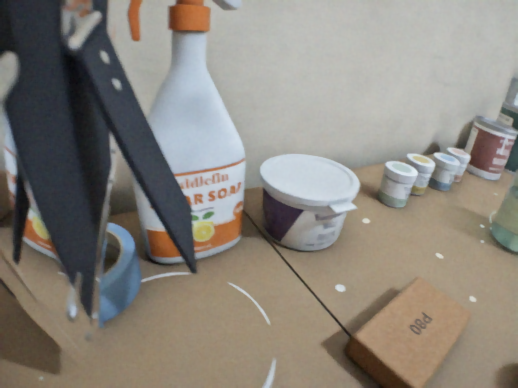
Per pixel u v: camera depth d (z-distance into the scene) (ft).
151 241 0.857
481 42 2.025
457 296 0.903
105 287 0.665
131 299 0.770
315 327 0.775
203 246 0.927
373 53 1.509
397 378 0.577
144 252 0.954
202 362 0.651
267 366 0.662
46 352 0.584
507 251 1.150
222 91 1.196
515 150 2.005
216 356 0.670
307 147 1.593
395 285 0.937
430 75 1.861
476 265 1.053
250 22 1.105
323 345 0.726
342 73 1.470
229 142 0.828
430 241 1.173
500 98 2.694
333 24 1.298
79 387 0.535
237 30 1.096
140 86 1.014
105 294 0.672
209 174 0.816
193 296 0.824
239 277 0.912
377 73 1.596
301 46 1.275
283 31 1.195
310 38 1.277
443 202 1.497
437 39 1.726
